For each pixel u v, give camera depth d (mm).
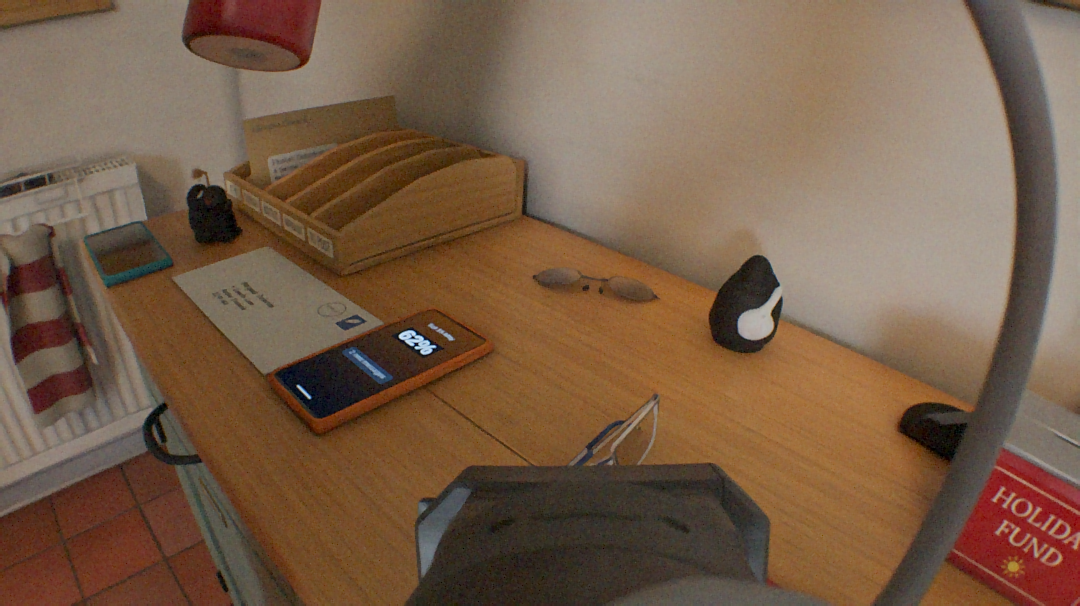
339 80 957
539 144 696
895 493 336
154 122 1172
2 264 858
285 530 304
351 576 282
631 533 102
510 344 474
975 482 76
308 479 338
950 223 409
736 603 64
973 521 268
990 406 75
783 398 423
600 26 579
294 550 293
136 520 1231
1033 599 245
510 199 694
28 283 909
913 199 425
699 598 63
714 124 532
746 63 487
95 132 1086
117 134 1123
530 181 728
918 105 397
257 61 298
